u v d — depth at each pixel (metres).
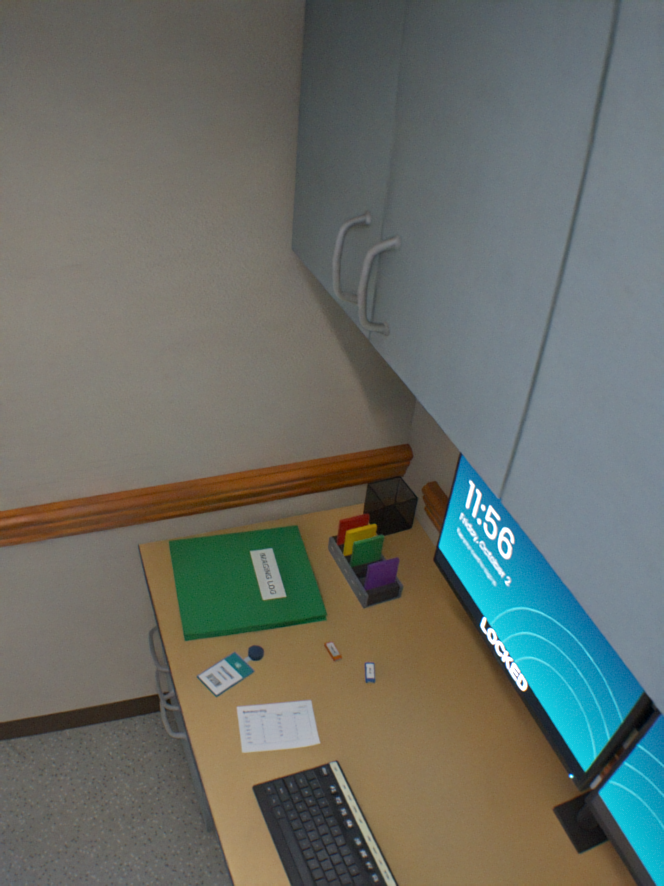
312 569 1.588
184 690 1.313
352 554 1.532
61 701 1.914
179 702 1.291
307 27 1.040
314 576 1.541
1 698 1.828
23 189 1.091
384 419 1.662
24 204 1.107
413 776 1.189
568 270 0.593
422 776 1.189
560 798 1.150
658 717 0.801
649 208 0.486
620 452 0.568
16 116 1.016
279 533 1.633
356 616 1.486
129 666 1.910
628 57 0.466
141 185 1.157
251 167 1.202
